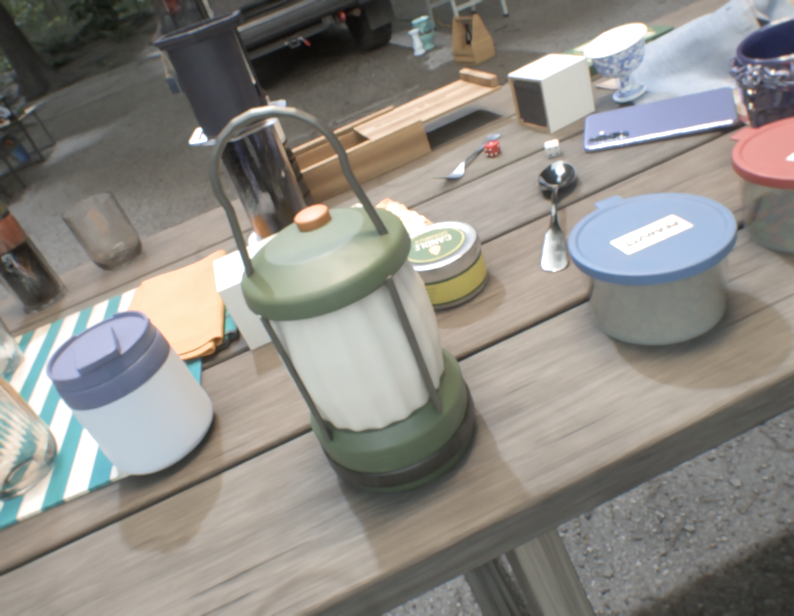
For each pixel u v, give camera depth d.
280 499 0.425
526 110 0.830
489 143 0.799
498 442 0.405
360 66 5.270
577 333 0.468
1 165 7.226
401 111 0.937
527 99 0.816
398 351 0.344
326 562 0.371
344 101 4.431
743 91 0.554
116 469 0.505
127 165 5.016
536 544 0.469
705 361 0.405
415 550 0.358
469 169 0.791
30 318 0.855
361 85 4.667
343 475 0.399
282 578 0.372
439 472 0.390
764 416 0.390
